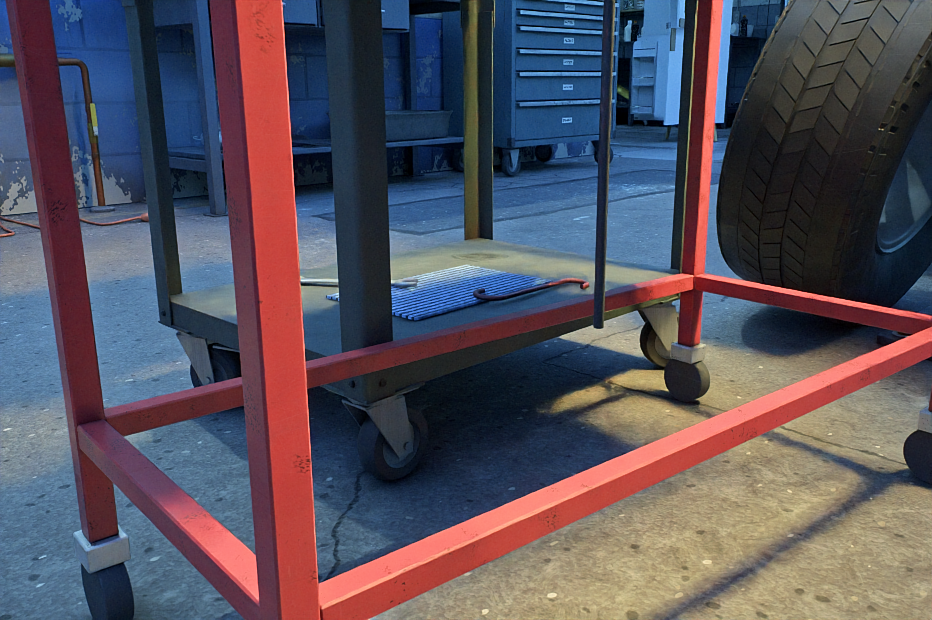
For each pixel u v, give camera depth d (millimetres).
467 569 533
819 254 1441
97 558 744
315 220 3094
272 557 439
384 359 914
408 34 4383
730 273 2180
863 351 1546
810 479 1053
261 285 402
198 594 827
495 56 4341
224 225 2996
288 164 399
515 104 4354
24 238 2762
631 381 1399
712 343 1599
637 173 4592
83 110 3368
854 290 1523
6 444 1178
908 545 905
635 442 1162
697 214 1228
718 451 697
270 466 425
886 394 1335
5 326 1755
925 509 980
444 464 1100
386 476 1033
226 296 1280
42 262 2386
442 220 3072
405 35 4400
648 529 937
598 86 4820
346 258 925
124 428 746
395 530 939
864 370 843
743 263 1621
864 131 1314
